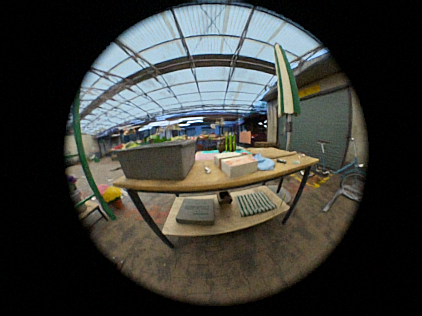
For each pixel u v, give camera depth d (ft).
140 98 8.474
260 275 0.706
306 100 5.735
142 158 0.824
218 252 1.423
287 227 1.707
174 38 2.409
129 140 20.580
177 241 1.659
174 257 1.177
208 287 0.585
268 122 13.374
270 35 2.000
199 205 2.229
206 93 10.670
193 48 3.664
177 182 0.905
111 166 7.791
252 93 10.441
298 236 1.270
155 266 0.813
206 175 1.087
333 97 2.865
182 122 18.963
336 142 3.481
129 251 0.885
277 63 1.903
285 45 2.339
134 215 2.168
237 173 0.995
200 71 6.661
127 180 0.825
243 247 1.494
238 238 1.794
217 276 0.823
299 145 7.924
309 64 2.677
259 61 4.924
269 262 0.934
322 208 1.690
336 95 2.528
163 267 0.853
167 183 0.870
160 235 1.206
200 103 13.327
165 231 1.429
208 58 5.070
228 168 0.990
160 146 0.808
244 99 12.303
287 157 1.618
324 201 1.919
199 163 1.595
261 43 2.840
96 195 1.197
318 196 2.337
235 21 1.562
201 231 1.567
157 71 5.136
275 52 1.740
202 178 1.008
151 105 10.966
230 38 2.847
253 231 1.940
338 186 2.174
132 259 0.731
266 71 6.072
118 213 1.935
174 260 1.097
